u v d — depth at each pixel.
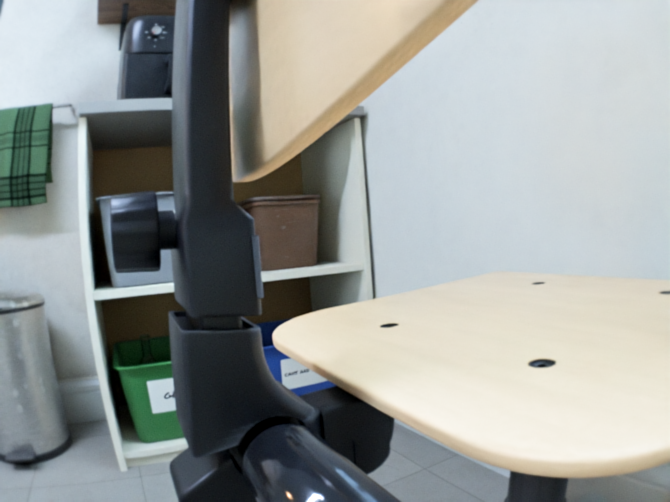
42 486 0.793
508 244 0.842
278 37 0.186
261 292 0.201
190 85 0.190
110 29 1.247
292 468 0.160
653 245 0.564
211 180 0.196
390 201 1.185
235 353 0.199
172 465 0.229
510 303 0.387
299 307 1.582
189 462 0.222
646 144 0.553
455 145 0.945
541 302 0.371
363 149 1.277
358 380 0.249
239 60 0.234
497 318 0.343
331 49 0.156
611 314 0.293
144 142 1.246
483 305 0.396
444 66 0.939
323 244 1.477
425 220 1.065
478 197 0.903
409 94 1.064
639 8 0.503
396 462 0.984
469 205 0.929
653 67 0.512
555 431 0.152
